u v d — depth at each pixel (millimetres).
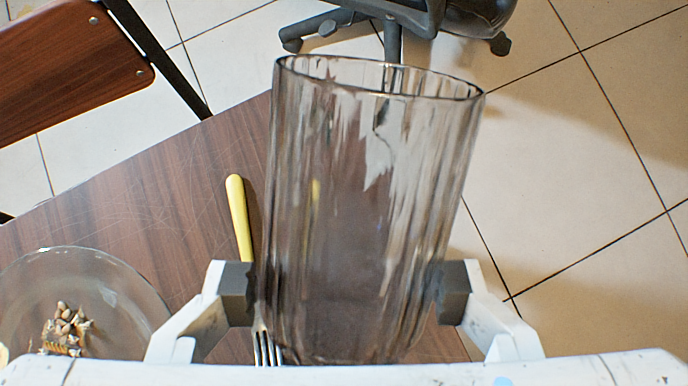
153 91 1255
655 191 1185
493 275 1157
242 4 1295
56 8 402
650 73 1242
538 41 1262
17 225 439
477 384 110
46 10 400
